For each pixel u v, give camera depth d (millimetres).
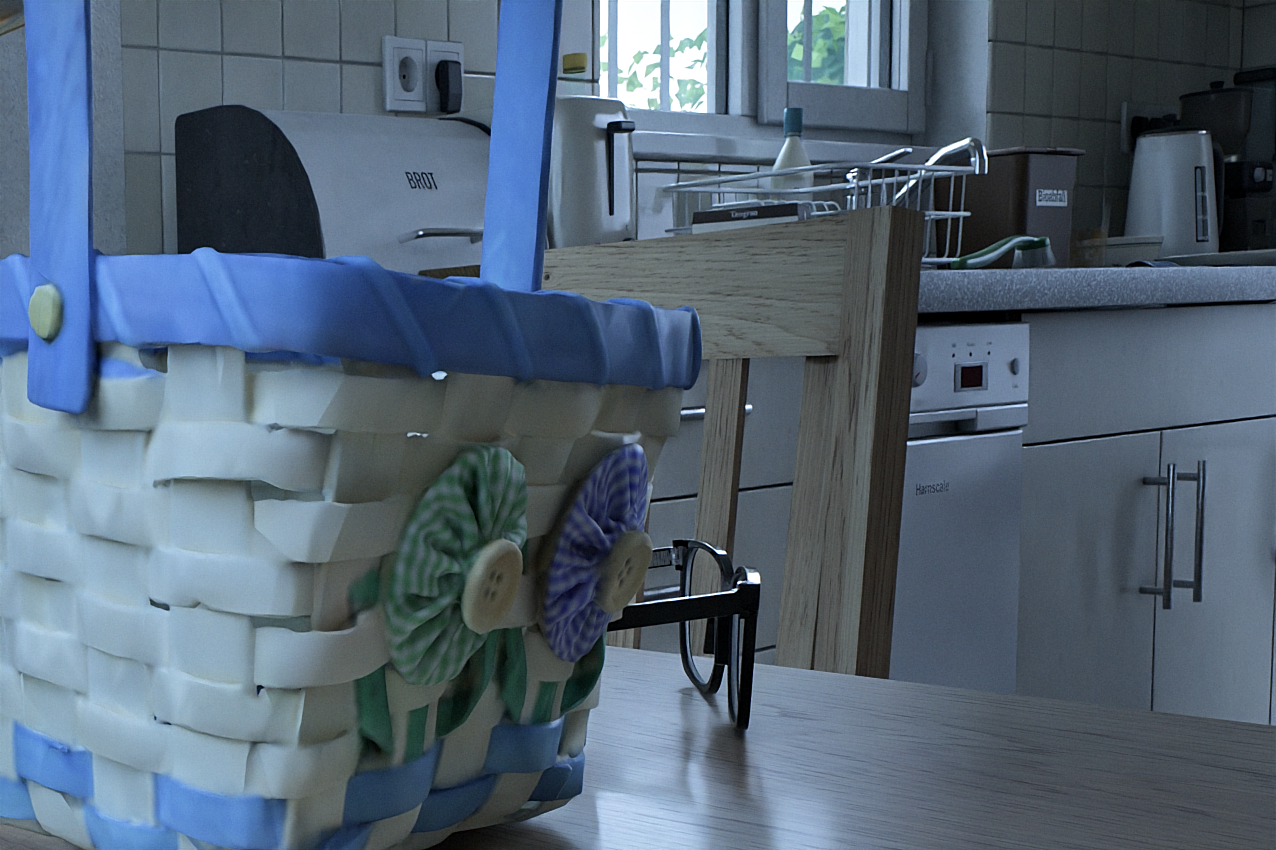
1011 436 2410
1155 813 478
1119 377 2585
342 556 380
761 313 1320
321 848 409
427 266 2114
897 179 2663
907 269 1215
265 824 400
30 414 421
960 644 2375
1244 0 3894
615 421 439
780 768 548
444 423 391
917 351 2258
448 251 2133
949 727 593
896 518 1230
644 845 471
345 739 403
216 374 379
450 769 442
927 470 2301
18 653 441
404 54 2496
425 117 2540
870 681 678
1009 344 2379
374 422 375
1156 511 2676
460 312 380
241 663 392
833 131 3295
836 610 1237
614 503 439
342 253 2038
